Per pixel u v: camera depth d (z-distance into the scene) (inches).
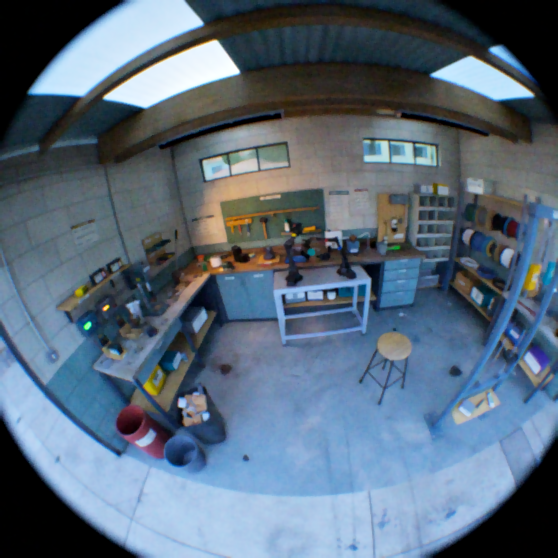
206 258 125.70
